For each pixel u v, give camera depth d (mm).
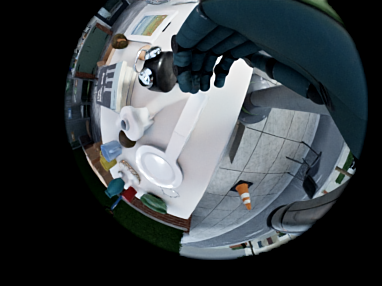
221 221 1183
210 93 264
